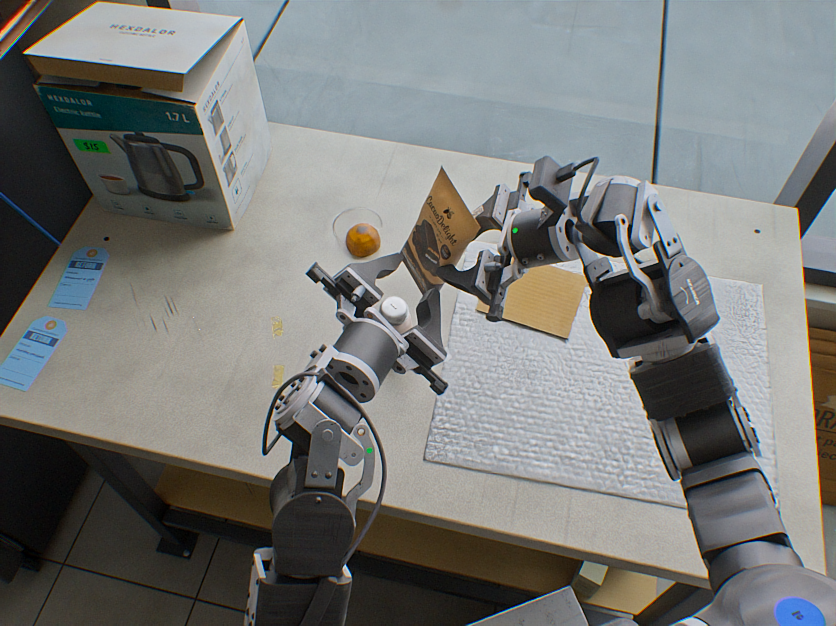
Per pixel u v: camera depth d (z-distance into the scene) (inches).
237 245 45.60
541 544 35.39
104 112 39.32
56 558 65.52
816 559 34.56
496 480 36.87
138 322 42.36
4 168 50.44
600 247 25.79
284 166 49.49
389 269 27.79
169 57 37.58
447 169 49.28
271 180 48.76
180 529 64.29
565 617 45.22
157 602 63.38
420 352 27.24
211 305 43.02
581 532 35.36
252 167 47.09
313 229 46.31
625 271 25.99
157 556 65.63
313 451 22.35
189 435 38.32
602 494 36.44
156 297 43.36
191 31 40.07
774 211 47.07
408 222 46.62
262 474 37.09
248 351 41.22
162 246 45.57
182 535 64.98
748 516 21.30
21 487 59.04
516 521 35.68
